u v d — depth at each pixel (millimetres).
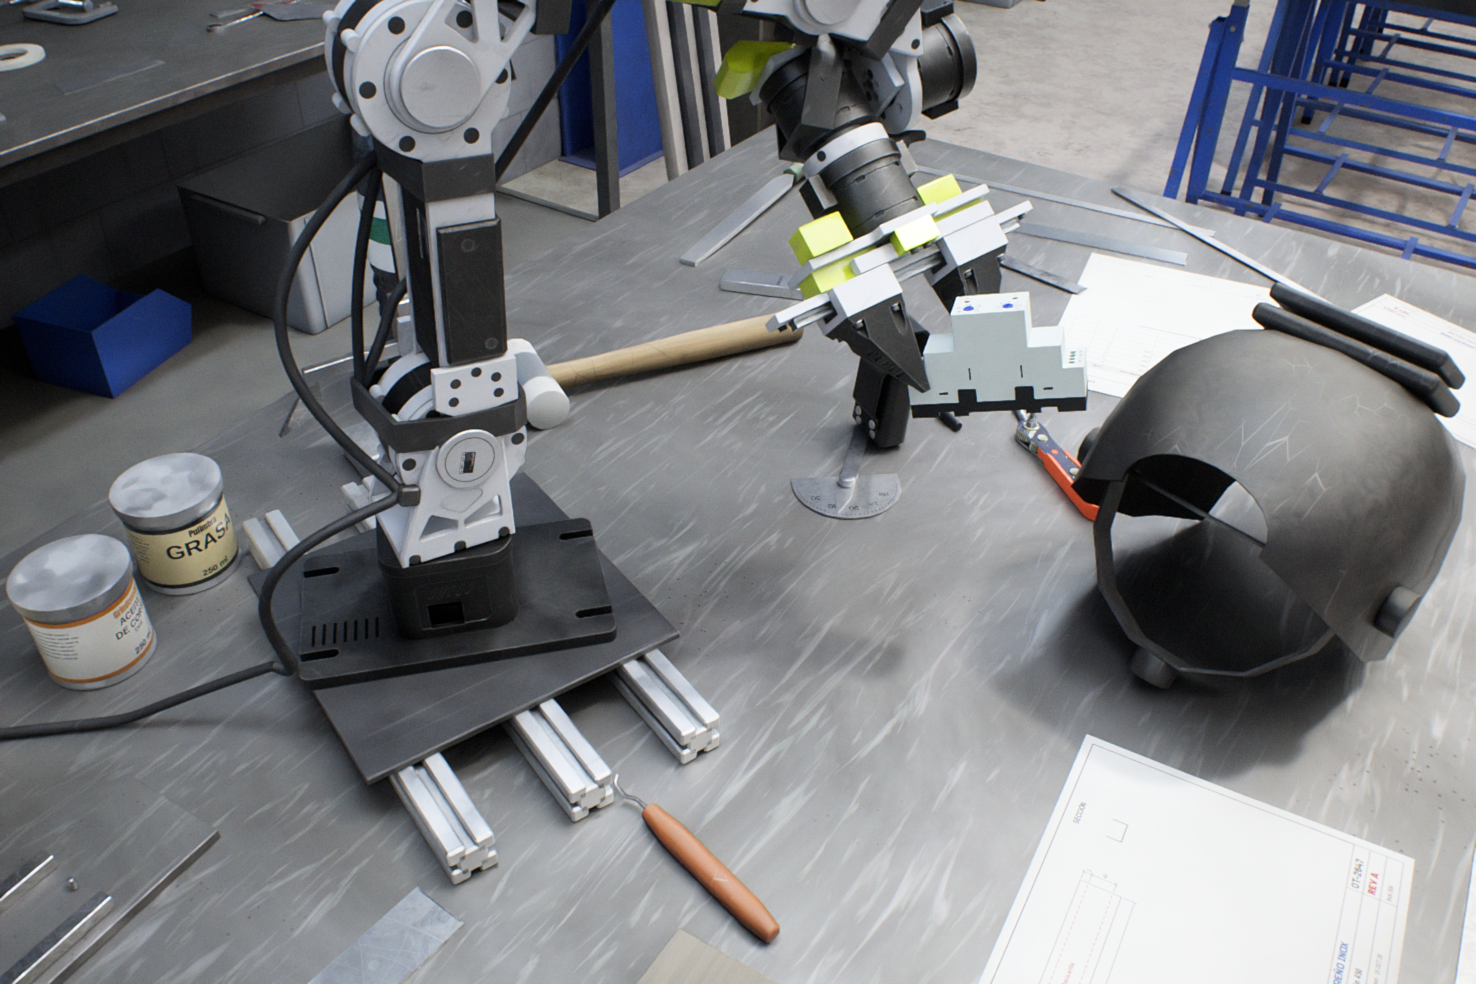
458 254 673
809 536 979
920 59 770
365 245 713
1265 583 938
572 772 747
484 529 785
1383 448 722
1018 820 758
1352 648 749
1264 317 823
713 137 3020
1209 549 970
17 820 746
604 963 677
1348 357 785
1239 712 831
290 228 2398
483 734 810
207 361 2464
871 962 679
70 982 660
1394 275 1360
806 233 734
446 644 811
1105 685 851
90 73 1928
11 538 2010
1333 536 708
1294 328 809
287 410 1116
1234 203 3159
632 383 1158
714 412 1119
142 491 890
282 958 676
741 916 690
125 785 760
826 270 747
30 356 2363
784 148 785
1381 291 1328
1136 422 787
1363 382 744
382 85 607
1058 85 4596
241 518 989
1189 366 789
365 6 608
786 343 1220
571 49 717
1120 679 855
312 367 966
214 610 902
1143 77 4692
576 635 819
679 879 722
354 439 1031
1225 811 762
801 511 1004
